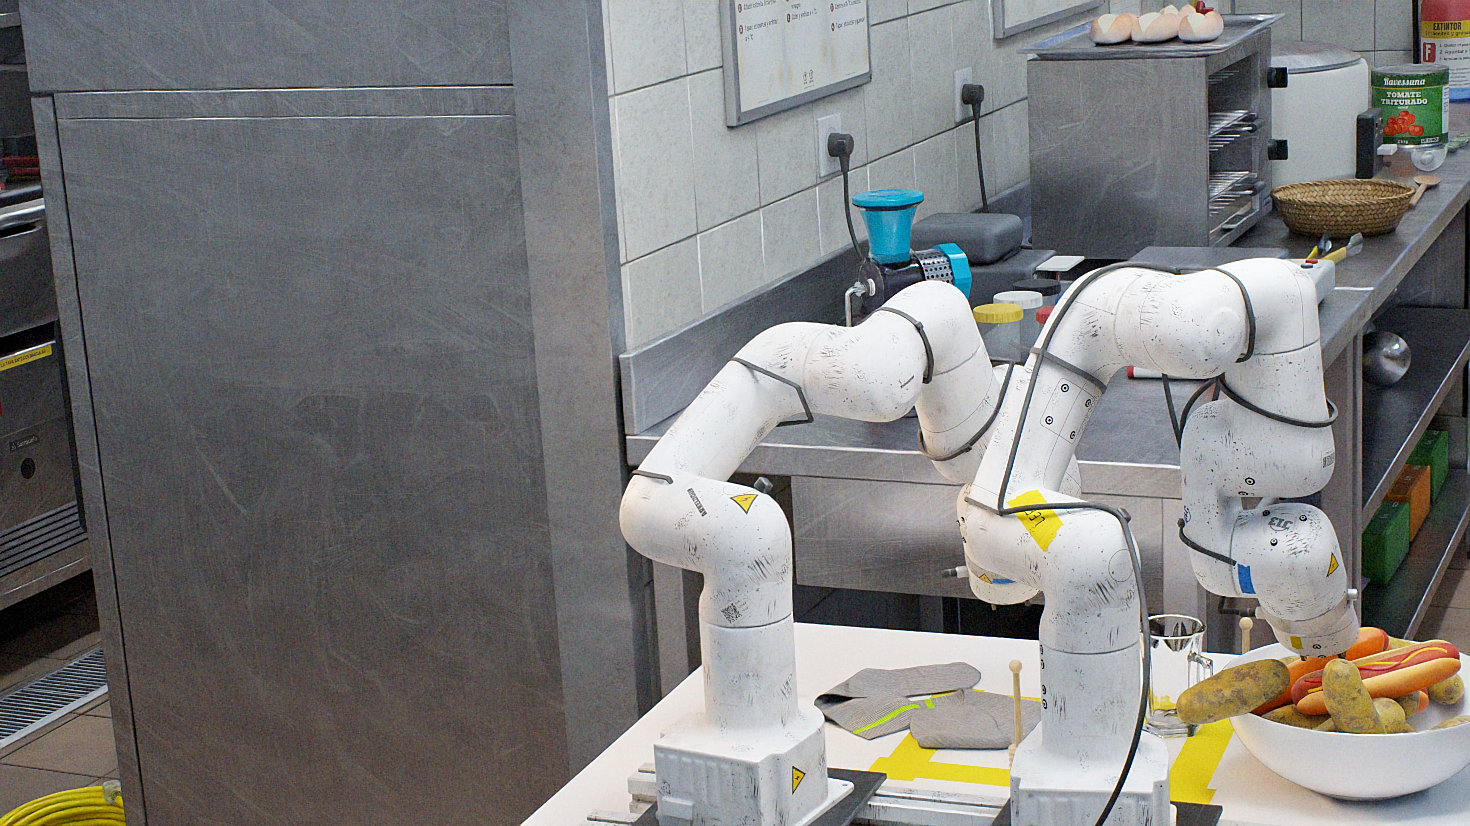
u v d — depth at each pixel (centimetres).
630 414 283.5
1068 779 186.5
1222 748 221.9
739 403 210.1
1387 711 204.6
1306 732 201.5
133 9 301.6
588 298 281.6
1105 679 186.1
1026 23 420.3
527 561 297.3
